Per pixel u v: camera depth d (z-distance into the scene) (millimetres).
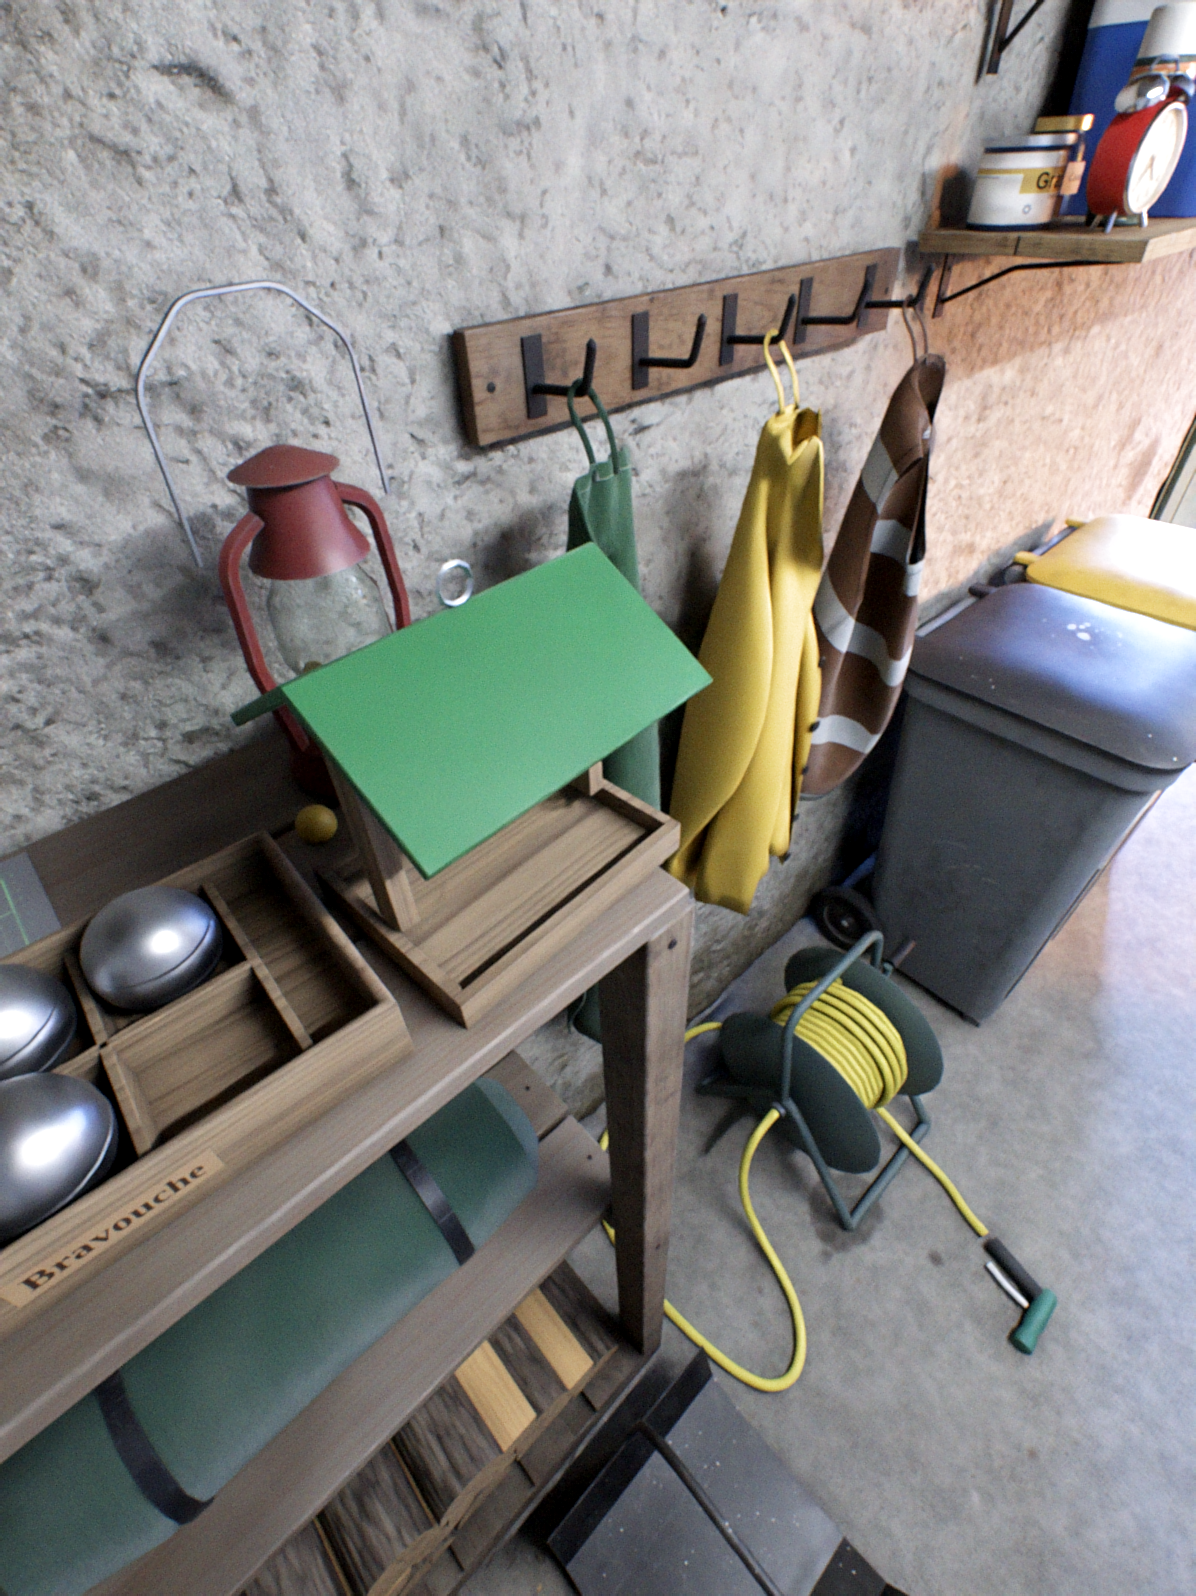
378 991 397
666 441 854
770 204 796
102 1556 637
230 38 450
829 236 886
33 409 470
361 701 347
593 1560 1121
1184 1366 1305
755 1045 1480
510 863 523
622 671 413
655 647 429
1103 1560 1133
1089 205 867
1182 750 1162
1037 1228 1477
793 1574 1114
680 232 733
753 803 1060
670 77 651
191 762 653
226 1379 695
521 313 654
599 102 618
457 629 384
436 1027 436
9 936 496
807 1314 1383
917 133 919
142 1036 402
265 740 659
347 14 481
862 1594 1084
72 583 528
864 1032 1435
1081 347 1539
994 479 1544
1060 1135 1611
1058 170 893
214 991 420
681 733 1089
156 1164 335
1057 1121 1634
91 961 400
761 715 954
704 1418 1243
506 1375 1111
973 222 951
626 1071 658
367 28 492
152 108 442
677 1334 1367
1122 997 1860
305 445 591
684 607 1033
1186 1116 1632
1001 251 924
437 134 546
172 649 597
